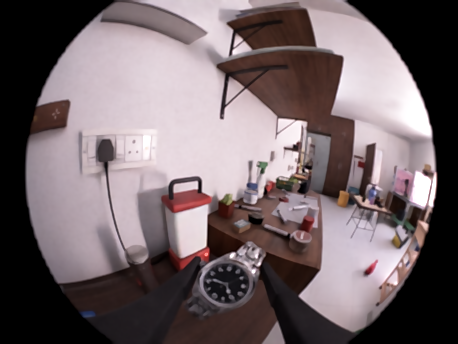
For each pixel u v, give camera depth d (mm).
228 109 516
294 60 270
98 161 170
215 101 447
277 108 823
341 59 165
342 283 696
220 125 501
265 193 856
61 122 71
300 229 460
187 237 293
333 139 3491
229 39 392
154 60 219
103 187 205
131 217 276
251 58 317
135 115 241
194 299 58
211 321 166
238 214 580
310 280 268
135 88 215
